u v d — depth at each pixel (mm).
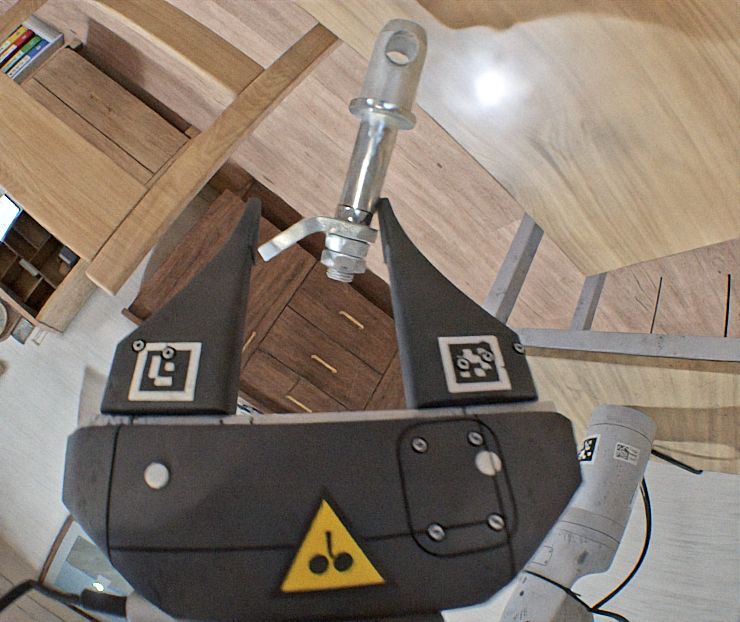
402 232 161
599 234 223
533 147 201
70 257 1511
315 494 92
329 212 1836
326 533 86
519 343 129
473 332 129
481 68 179
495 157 220
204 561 80
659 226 194
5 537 1458
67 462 93
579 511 449
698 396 388
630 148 170
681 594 887
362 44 199
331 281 1961
